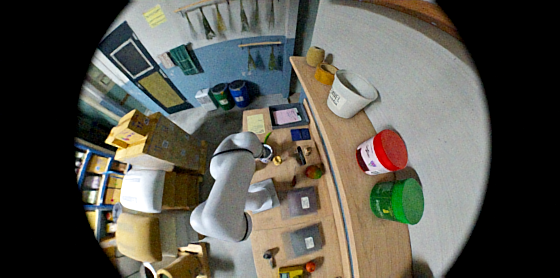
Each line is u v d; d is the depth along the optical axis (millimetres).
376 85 259
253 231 545
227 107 1944
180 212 901
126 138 504
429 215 119
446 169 99
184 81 1416
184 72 1216
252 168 244
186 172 1352
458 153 76
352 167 240
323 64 367
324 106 322
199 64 1262
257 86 1996
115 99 1019
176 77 1285
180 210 1039
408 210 115
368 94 253
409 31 105
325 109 316
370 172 217
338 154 254
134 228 386
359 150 242
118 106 1099
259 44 1163
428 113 131
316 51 366
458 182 72
